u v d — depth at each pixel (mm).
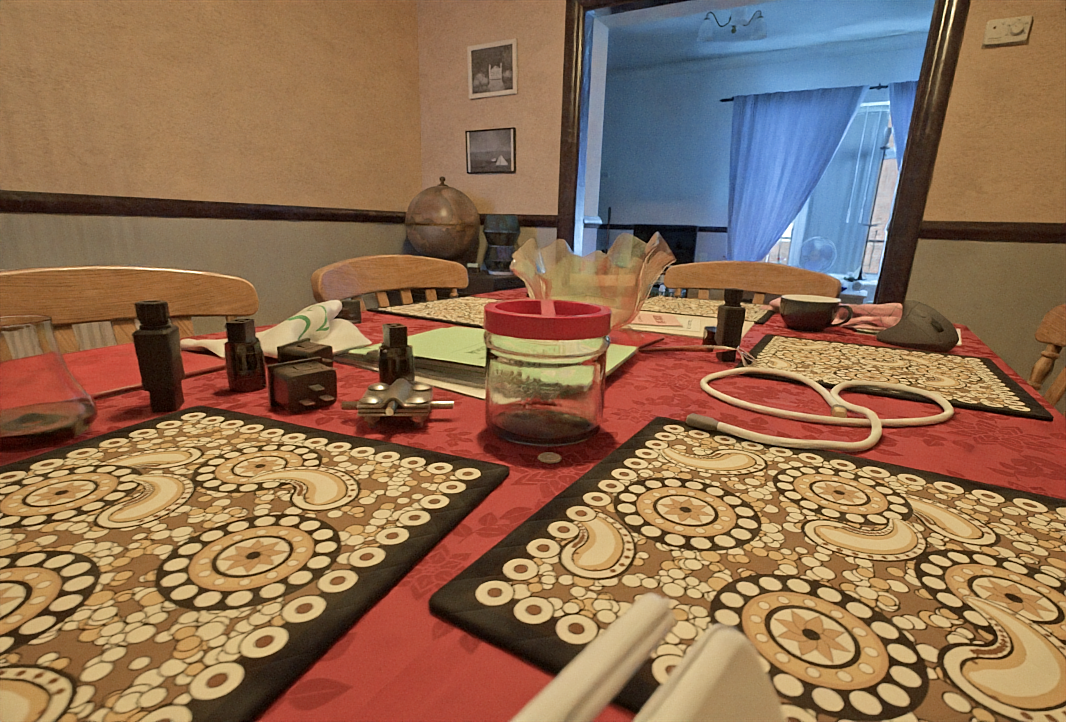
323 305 798
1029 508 363
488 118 2920
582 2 2519
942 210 2039
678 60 5508
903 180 2066
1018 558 305
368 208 2934
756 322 1095
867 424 516
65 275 798
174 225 2131
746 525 331
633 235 6147
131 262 2027
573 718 103
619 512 341
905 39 4670
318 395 524
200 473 377
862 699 209
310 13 2463
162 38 1990
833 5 4086
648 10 2534
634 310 1216
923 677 220
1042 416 554
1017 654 234
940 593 273
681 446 449
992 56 1875
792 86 5191
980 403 592
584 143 2739
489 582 271
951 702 209
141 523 314
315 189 2638
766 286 1506
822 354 815
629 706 204
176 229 2139
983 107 1916
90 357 667
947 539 322
